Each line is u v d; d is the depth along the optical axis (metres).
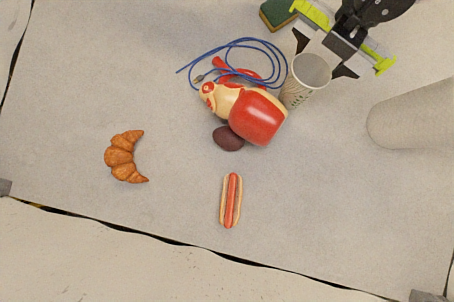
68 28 0.557
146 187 0.544
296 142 0.548
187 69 0.554
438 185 0.544
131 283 0.368
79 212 0.542
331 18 0.338
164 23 0.558
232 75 0.519
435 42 0.556
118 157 0.495
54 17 0.558
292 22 0.558
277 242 0.540
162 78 0.553
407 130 0.429
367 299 0.505
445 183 0.545
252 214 0.542
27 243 0.393
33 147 0.547
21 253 0.364
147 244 0.502
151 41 0.556
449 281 0.533
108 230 0.527
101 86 0.552
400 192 0.544
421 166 0.546
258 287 0.451
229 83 0.446
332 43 0.280
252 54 0.555
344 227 0.541
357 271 0.538
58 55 0.555
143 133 0.537
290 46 0.556
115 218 0.542
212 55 0.555
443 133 0.364
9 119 0.550
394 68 0.554
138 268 0.411
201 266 0.459
